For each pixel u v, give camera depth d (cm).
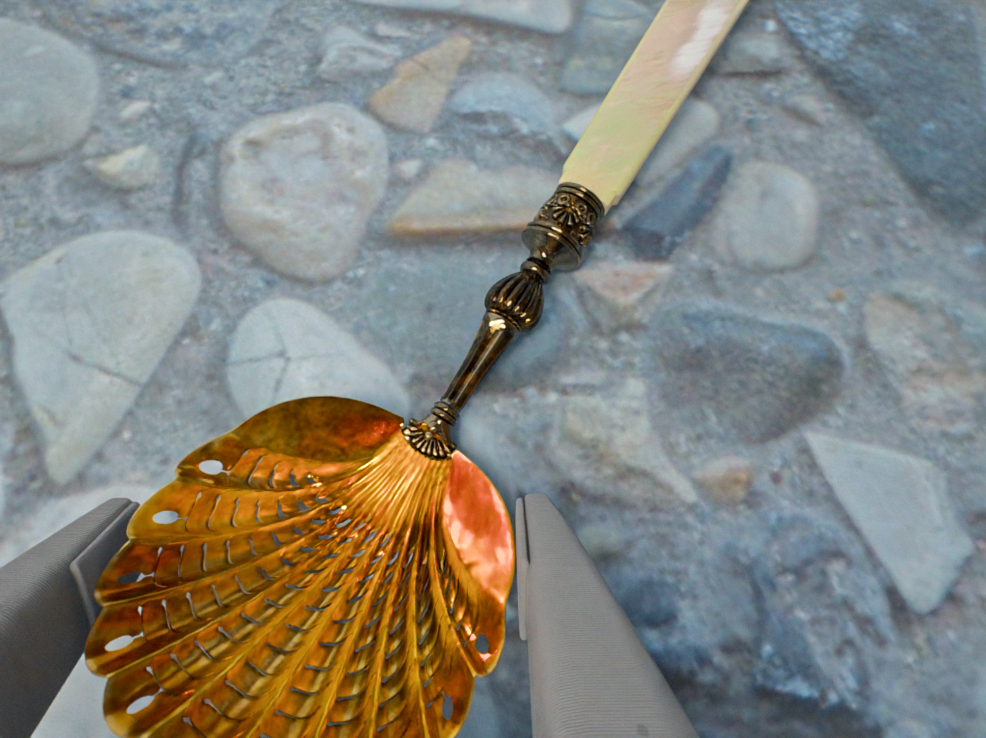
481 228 14.2
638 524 12.1
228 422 12.6
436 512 11.9
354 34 15.9
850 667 11.3
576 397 12.9
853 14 16.4
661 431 12.7
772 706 11.1
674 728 6.4
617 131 13.4
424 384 12.9
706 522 12.1
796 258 14.0
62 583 9.0
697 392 13.0
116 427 12.6
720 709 11.1
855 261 14.0
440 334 13.3
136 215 14.1
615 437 12.6
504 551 10.6
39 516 12.0
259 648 10.1
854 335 13.4
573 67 15.7
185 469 10.5
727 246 14.1
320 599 11.1
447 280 13.7
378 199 14.4
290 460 11.5
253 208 14.2
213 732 9.2
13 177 14.4
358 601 11.3
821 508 12.2
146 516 10.2
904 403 12.9
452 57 15.7
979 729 11.0
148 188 14.4
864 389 13.0
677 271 13.9
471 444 12.5
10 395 12.8
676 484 12.3
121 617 9.5
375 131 15.0
